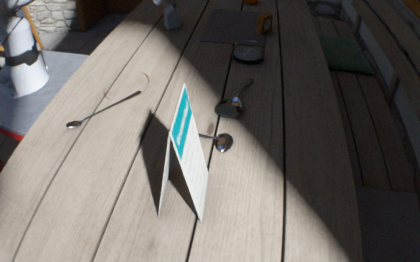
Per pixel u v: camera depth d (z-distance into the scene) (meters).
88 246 0.462
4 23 0.716
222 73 0.821
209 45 0.939
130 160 0.599
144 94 0.754
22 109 0.825
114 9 3.100
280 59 0.885
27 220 0.489
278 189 0.546
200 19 1.093
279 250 0.459
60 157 0.603
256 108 0.712
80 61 1.012
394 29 1.124
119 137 0.645
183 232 0.486
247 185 0.554
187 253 0.469
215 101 0.732
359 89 1.282
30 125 0.772
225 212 0.513
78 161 0.596
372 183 0.901
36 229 0.478
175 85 0.781
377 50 1.467
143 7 1.204
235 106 0.714
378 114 1.155
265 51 0.914
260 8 1.189
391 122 1.119
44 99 0.857
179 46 0.935
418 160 0.961
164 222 0.500
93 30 2.821
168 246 0.468
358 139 1.049
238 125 0.670
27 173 0.569
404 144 1.098
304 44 0.958
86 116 0.697
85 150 0.618
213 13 1.128
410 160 1.025
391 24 1.154
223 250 0.462
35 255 0.440
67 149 0.620
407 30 0.981
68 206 0.517
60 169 0.580
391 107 1.265
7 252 0.435
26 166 0.583
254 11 1.161
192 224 0.498
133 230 0.487
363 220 0.767
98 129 0.664
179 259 0.452
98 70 0.844
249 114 0.697
